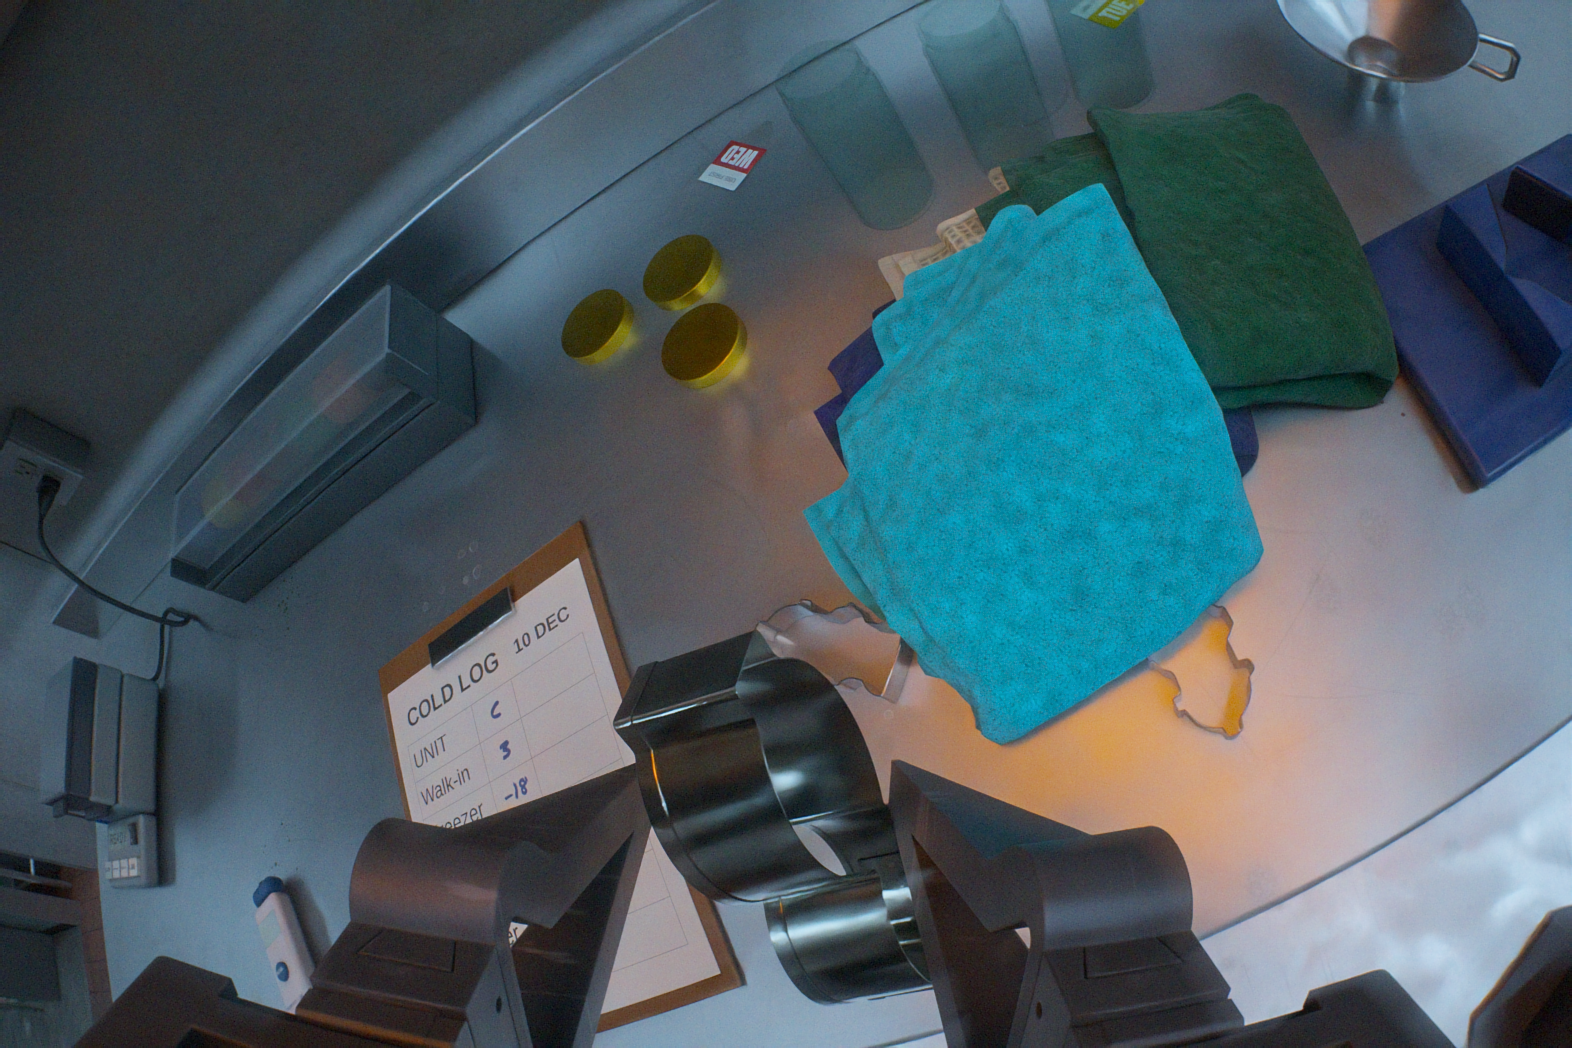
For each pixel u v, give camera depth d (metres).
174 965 0.067
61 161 0.462
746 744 0.130
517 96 0.612
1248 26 0.462
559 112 0.614
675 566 0.519
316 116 0.554
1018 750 0.390
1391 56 0.389
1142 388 0.333
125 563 0.878
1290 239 0.352
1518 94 0.348
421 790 0.549
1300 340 0.328
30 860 2.603
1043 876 0.087
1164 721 0.362
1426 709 0.301
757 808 0.128
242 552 0.693
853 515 0.449
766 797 0.127
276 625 0.719
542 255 0.703
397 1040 0.066
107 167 0.493
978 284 0.392
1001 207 0.437
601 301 0.622
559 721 0.513
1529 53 0.347
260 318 0.701
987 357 0.385
